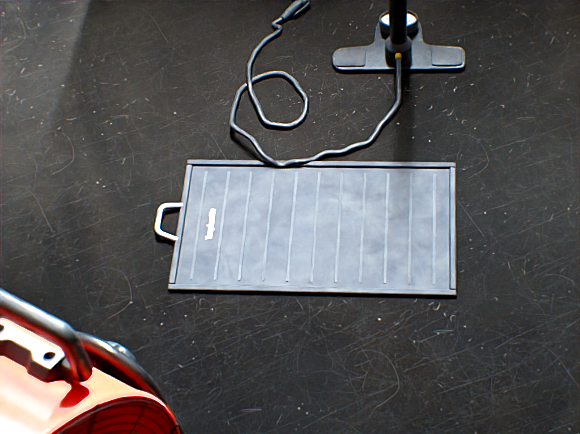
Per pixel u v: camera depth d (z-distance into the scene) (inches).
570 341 86.67
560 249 91.16
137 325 89.86
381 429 83.76
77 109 102.40
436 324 88.20
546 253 91.04
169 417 64.12
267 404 85.44
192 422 85.03
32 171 98.90
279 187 96.10
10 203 97.17
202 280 91.58
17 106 103.05
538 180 94.95
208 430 84.60
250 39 105.67
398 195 94.87
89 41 106.85
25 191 97.76
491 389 84.93
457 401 84.58
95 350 64.63
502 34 104.01
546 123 98.14
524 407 83.98
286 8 107.53
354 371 86.46
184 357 88.05
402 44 100.46
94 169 98.58
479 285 89.84
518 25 104.48
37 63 105.76
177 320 89.88
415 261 91.27
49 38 107.39
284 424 84.47
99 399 57.00
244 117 100.65
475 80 101.25
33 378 57.24
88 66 105.14
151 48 105.86
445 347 87.07
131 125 100.99
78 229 95.25
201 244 93.47
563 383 84.82
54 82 104.34
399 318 88.70
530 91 100.17
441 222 93.13
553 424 83.10
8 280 92.94
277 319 89.35
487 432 83.10
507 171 95.65
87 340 64.91
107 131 100.79
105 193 97.10
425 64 101.99
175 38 106.35
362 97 101.03
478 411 84.04
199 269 92.17
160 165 98.35
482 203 94.05
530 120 98.42
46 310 91.15
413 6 106.62
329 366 86.83
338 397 85.38
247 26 106.59
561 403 83.96
